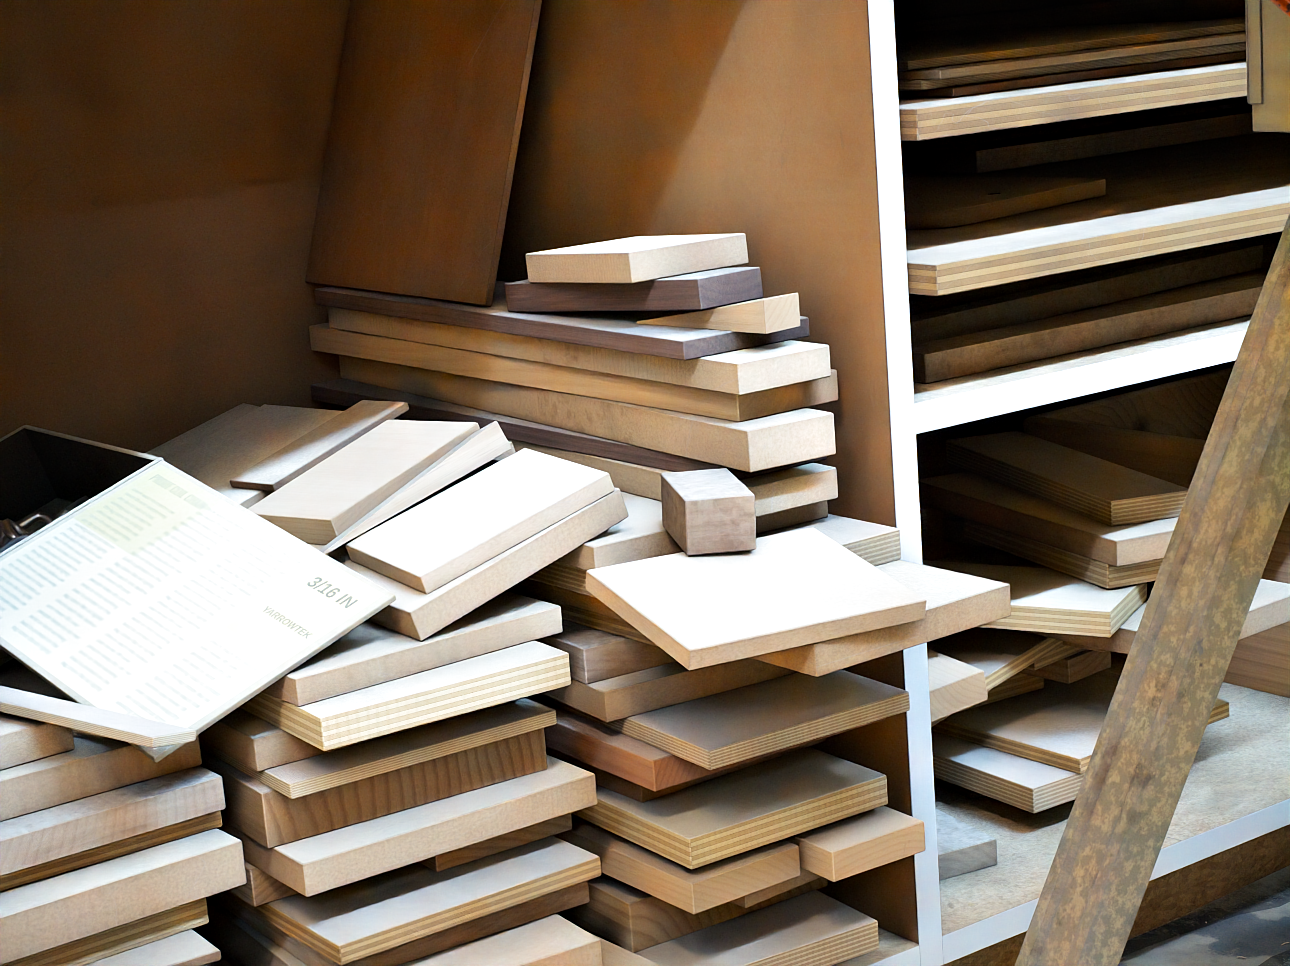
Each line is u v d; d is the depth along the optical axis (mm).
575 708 1400
